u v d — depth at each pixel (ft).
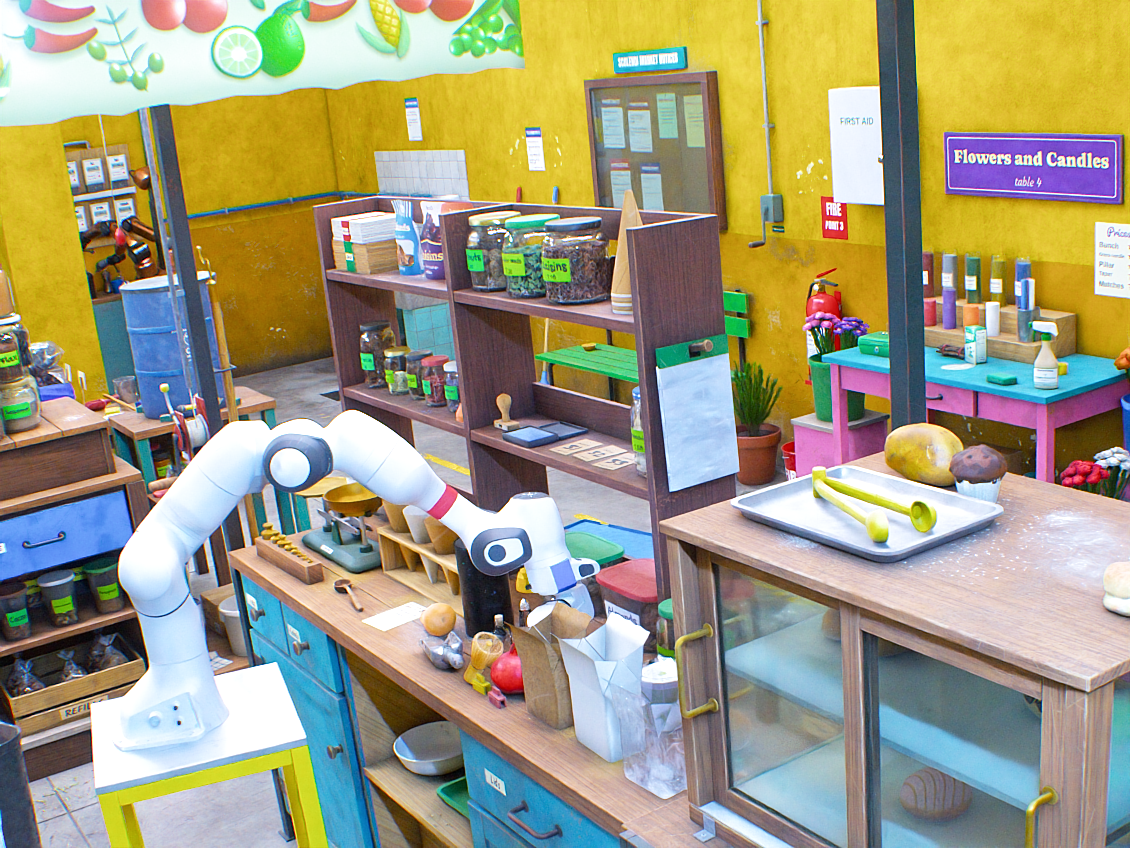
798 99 19.334
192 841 12.353
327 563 10.797
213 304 10.771
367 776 10.184
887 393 16.877
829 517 5.773
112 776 7.774
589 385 25.964
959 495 5.721
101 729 8.381
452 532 9.566
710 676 6.130
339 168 32.657
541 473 10.160
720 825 6.232
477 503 9.905
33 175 22.881
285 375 32.273
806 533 5.537
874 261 19.004
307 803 8.208
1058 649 4.409
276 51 4.680
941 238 17.880
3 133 22.408
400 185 30.159
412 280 10.070
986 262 17.370
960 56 16.766
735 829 6.156
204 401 10.825
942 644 4.752
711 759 6.323
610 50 22.622
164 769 7.815
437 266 9.927
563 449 9.007
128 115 29.625
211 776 7.924
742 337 21.801
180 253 10.473
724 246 21.596
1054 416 14.954
